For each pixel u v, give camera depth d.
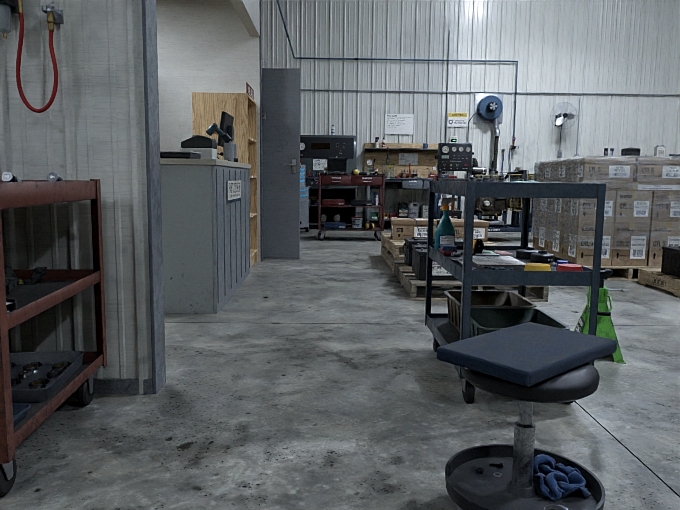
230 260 4.431
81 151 2.348
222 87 6.095
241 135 5.437
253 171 6.148
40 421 1.778
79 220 2.382
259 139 6.166
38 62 2.303
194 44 6.037
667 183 5.290
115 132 2.337
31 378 2.163
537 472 1.586
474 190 2.206
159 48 6.036
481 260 2.651
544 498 1.516
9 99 2.319
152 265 2.387
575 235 5.381
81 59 2.305
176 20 6.005
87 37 2.291
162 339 2.536
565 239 5.604
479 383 1.431
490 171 8.942
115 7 2.283
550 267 2.492
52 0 2.274
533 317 2.671
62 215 2.378
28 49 2.297
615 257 5.360
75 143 2.344
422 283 4.372
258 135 6.161
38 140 2.340
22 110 2.321
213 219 3.828
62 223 2.382
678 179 5.292
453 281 4.468
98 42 2.298
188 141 4.158
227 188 4.271
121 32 2.295
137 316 2.415
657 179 5.290
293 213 6.492
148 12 2.299
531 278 2.256
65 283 2.251
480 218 8.558
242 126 5.427
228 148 4.397
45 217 2.378
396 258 5.708
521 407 1.518
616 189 5.286
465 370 1.487
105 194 2.371
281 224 6.509
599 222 2.229
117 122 2.336
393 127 10.794
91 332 2.440
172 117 6.124
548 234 6.036
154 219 2.403
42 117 2.329
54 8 2.226
